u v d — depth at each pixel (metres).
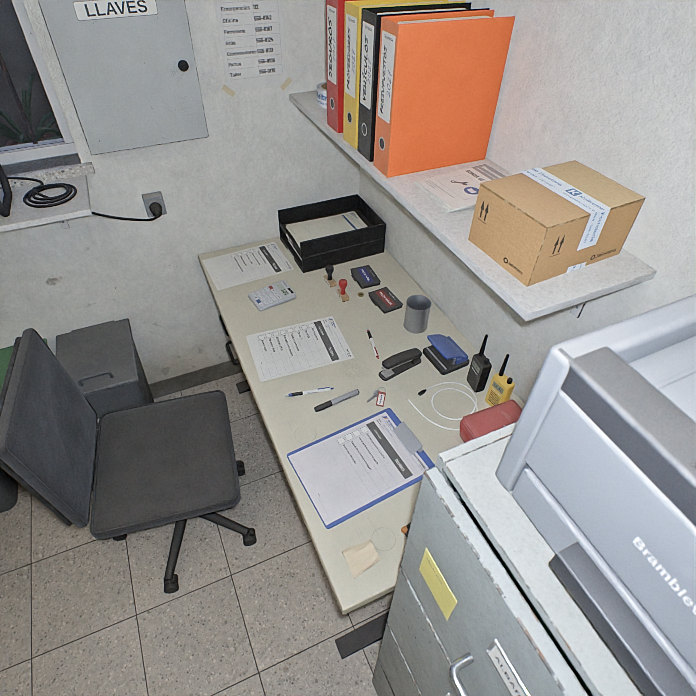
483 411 1.254
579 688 0.428
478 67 1.053
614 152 0.908
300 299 1.694
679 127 0.785
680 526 0.336
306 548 1.809
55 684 1.480
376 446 1.262
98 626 1.602
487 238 0.904
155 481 1.489
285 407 1.353
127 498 1.439
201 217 1.807
